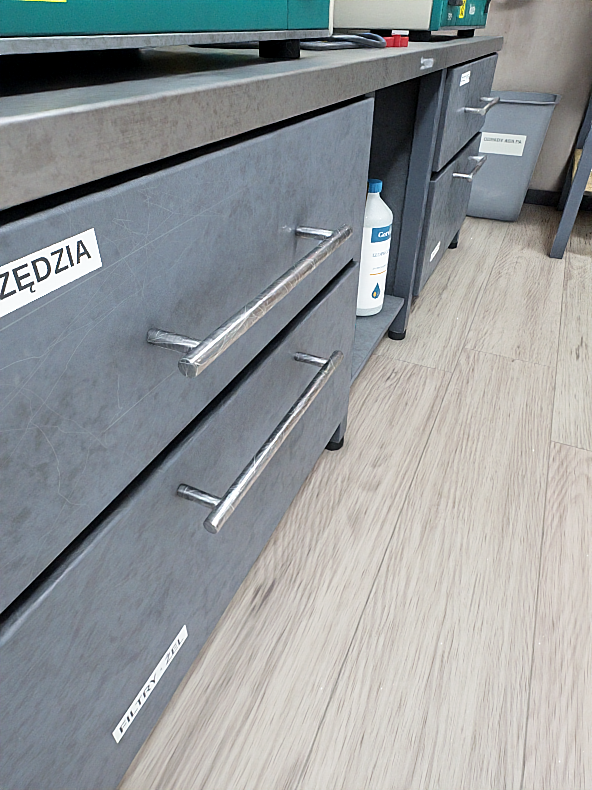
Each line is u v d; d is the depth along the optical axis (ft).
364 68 1.588
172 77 1.024
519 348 3.666
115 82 0.935
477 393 3.218
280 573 2.159
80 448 0.855
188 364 0.856
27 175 0.641
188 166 0.928
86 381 0.828
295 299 1.553
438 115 2.910
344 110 1.529
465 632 1.958
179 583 1.323
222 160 1.018
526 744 1.656
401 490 2.547
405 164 3.106
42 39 0.757
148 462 1.051
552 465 2.701
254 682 1.803
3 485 0.730
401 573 2.165
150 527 1.123
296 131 1.278
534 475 2.640
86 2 0.807
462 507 2.462
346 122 1.565
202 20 1.062
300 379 1.781
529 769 1.601
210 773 1.585
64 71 1.113
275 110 1.158
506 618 2.006
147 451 1.038
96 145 0.727
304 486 2.563
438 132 3.008
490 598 2.075
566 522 2.394
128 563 1.079
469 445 2.822
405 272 3.432
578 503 2.489
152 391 1.001
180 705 1.741
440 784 1.567
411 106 2.924
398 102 2.941
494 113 5.397
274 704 1.746
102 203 0.764
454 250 5.223
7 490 0.738
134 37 0.912
